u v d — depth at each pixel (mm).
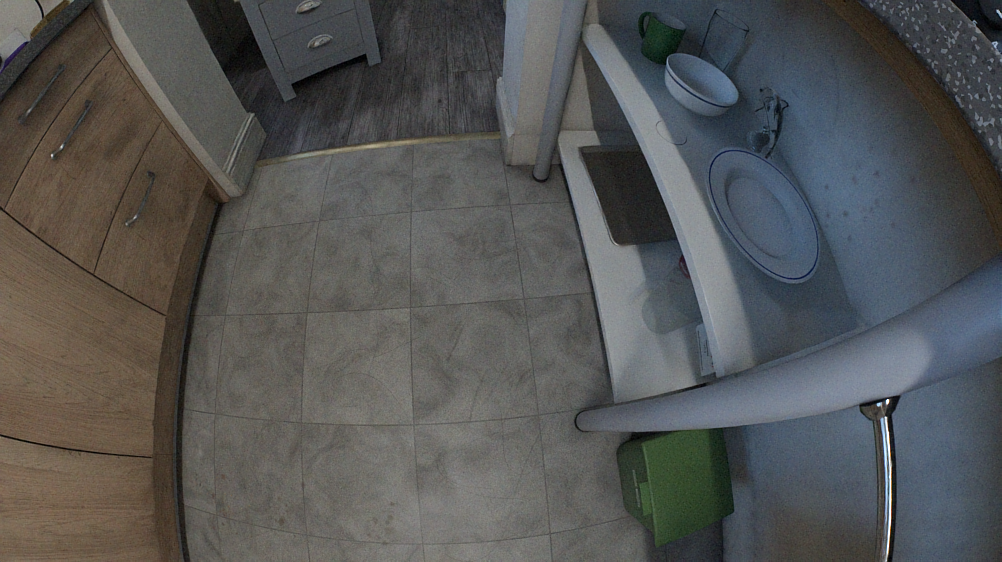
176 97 692
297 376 826
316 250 992
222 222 1045
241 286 937
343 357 853
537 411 798
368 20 1219
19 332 246
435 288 940
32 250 295
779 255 394
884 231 286
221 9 1416
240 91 1409
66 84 324
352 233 1017
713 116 492
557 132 911
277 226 1032
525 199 1069
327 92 1340
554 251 989
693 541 615
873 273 313
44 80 257
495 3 1731
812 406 162
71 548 191
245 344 858
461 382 830
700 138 499
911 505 142
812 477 385
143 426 555
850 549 224
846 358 136
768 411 207
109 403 463
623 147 948
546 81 830
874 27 198
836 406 142
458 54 1445
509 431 777
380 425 780
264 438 745
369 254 985
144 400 584
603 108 917
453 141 1180
